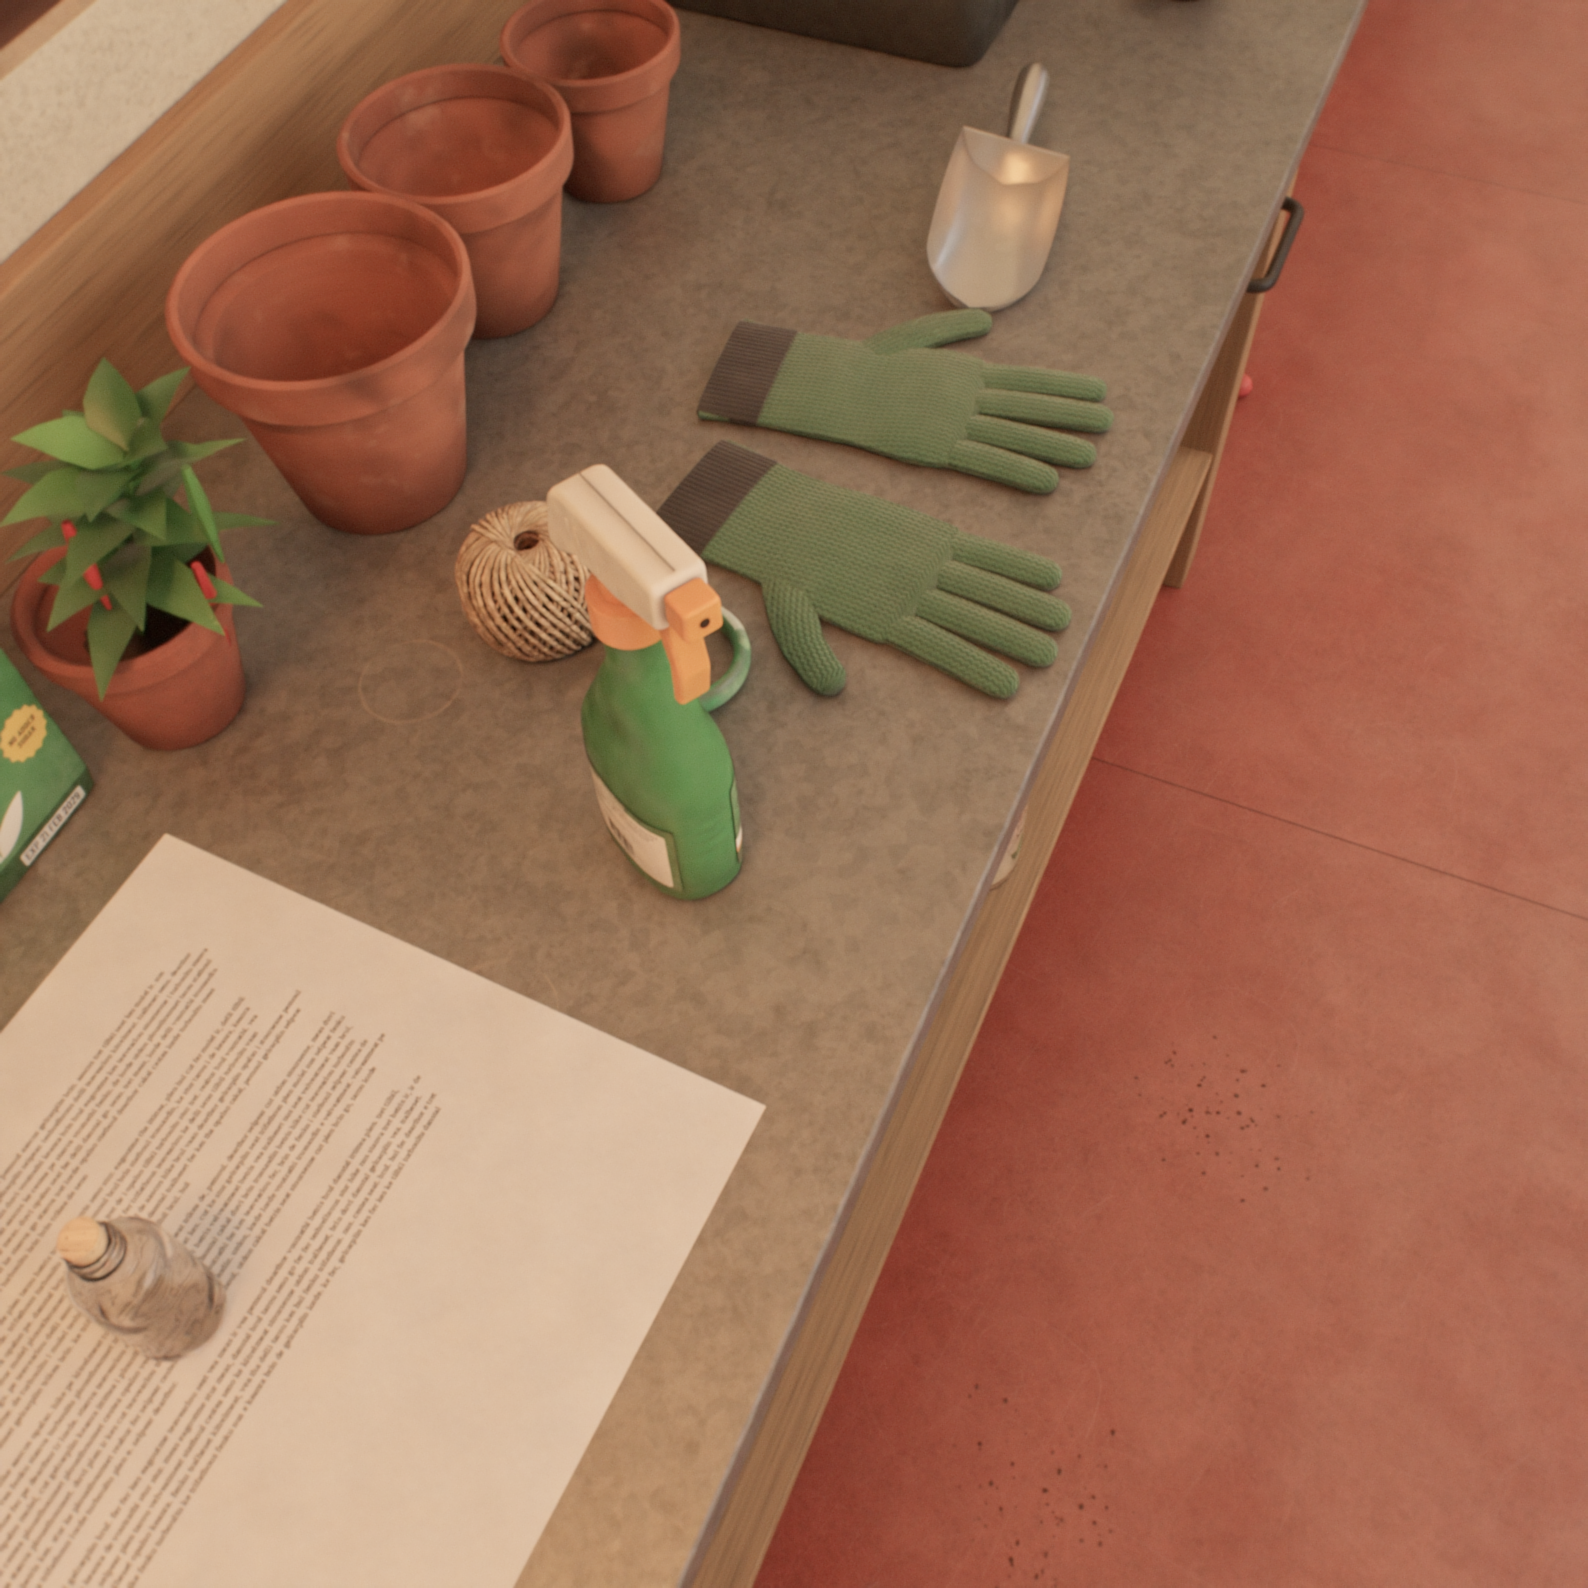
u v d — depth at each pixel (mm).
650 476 883
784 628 806
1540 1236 1425
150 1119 677
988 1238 1442
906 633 800
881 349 920
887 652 806
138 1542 584
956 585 817
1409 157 2307
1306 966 1584
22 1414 611
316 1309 630
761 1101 673
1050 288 959
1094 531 848
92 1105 682
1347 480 1952
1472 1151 1471
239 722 797
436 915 730
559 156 867
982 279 962
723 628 808
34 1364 622
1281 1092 1510
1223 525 1918
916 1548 1301
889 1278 1425
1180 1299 1405
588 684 802
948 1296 1414
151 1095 684
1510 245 2189
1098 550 840
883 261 979
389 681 808
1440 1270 1411
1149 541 1615
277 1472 596
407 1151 665
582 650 815
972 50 1079
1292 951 1593
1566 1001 1552
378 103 902
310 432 777
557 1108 674
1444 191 2260
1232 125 1044
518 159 940
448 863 745
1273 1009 1559
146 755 787
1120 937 1609
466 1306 628
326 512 850
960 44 1073
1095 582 828
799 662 794
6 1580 578
